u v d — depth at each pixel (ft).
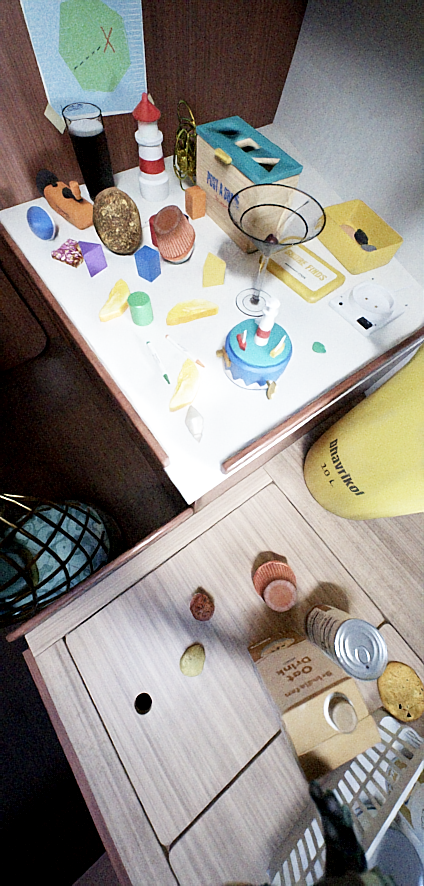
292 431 1.349
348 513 1.572
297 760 0.846
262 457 1.474
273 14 1.830
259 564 1.627
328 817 0.740
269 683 1.071
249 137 1.530
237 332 1.261
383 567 1.651
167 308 1.544
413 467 1.088
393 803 1.020
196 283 1.625
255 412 1.325
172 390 1.350
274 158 1.462
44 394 4.058
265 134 2.293
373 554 1.675
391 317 1.539
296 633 1.402
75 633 1.464
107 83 1.635
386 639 1.515
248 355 1.215
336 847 0.712
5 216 1.771
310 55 1.964
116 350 1.423
